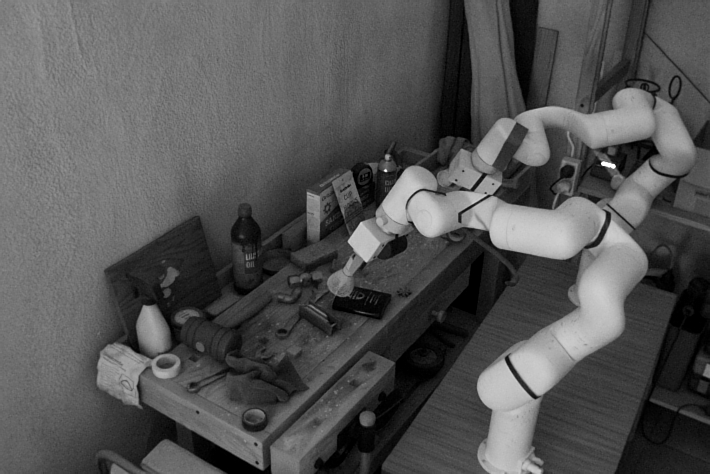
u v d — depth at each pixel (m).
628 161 2.606
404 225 1.602
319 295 1.963
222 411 1.617
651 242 2.943
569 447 1.752
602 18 2.168
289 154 2.215
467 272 2.271
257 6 1.900
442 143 2.559
